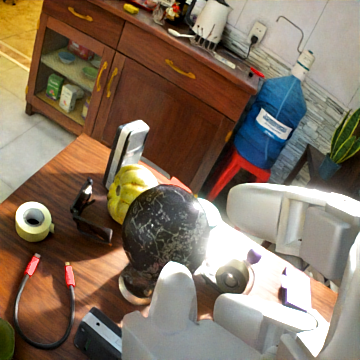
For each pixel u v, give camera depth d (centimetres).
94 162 59.3
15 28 258.8
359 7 133.4
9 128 163.5
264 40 160.0
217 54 143.9
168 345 7.3
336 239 9.9
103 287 41.7
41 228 41.4
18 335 31.2
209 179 196.7
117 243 48.3
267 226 13.4
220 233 60.9
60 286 38.7
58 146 172.4
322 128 171.1
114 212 47.6
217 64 130.7
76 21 140.5
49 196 48.5
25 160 153.0
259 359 7.3
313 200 12.2
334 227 10.0
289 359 11.7
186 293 9.9
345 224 9.8
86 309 38.1
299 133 177.2
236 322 14.8
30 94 169.1
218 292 50.0
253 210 13.9
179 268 12.2
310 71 159.3
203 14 140.1
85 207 48.5
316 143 176.3
